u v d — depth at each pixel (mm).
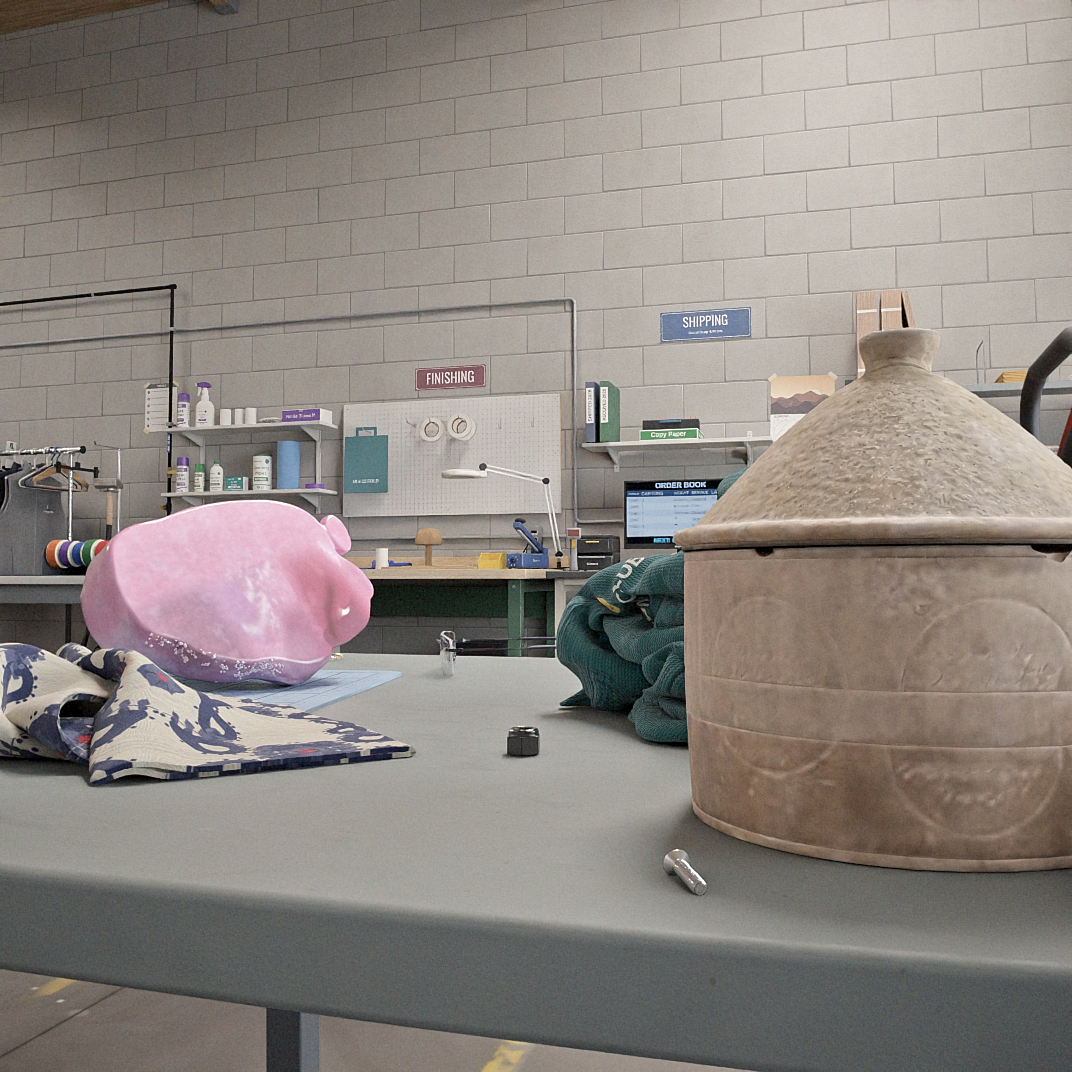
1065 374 4663
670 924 241
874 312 4582
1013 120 4762
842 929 237
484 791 391
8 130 6408
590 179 5328
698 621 339
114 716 444
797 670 299
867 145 4943
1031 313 4713
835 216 4975
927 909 250
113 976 275
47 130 6321
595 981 238
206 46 6017
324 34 5798
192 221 5996
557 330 5347
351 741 478
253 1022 2024
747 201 5096
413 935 251
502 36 5495
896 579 285
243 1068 1831
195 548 716
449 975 248
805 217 5015
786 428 5000
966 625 280
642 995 235
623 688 586
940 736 281
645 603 600
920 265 4857
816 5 5036
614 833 327
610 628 591
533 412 5340
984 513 286
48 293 6268
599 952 238
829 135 4995
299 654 722
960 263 4807
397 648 5532
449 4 5588
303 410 5534
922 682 282
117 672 497
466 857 299
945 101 4850
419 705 651
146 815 350
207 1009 2083
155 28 6123
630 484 4895
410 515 5512
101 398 6127
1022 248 4733
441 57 5590
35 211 6320
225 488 5698
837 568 292
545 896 263
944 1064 217
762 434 5036
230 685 748
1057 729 281
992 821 279
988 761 279
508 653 4613
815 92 5022
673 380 5169
